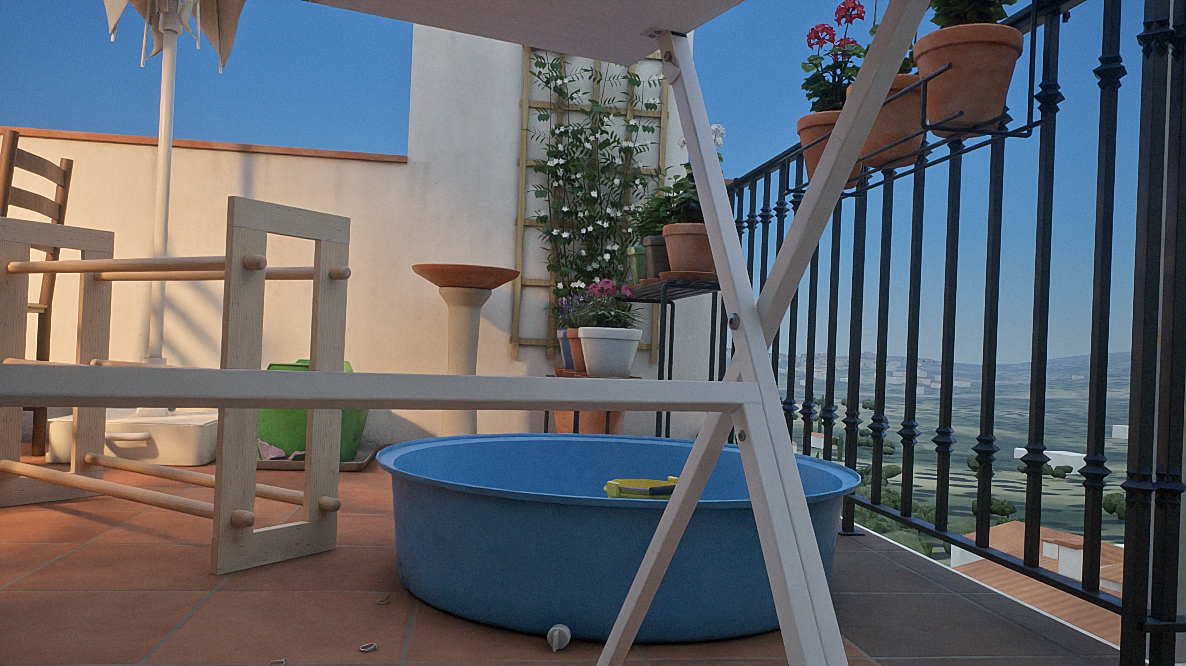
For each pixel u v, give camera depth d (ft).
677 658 3.654
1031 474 4.333
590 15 2.779
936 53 4.330
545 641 3.793
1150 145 3.486
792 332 7.631
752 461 2.275
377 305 9.931
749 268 8.873
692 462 2.780
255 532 4.795
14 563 4.659
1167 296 3.533
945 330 5.171
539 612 3.809
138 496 5.118
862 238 6.395
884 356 5.982
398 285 9.965
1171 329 3.505
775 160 8.100
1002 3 4.439
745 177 8.956
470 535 3.931
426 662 3.487
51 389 1.642
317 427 5.134
